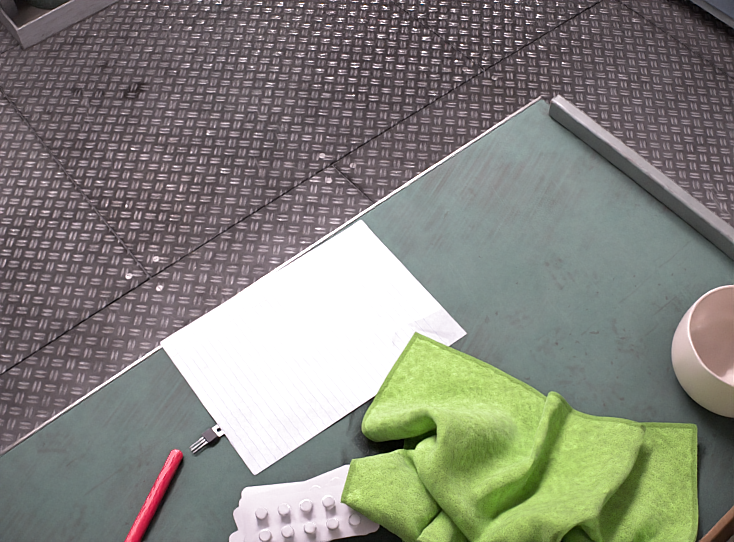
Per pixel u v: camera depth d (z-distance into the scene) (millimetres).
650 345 739
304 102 2192
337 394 717
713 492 664
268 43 2319
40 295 1876
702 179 2040
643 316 756
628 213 820
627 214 819
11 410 1719
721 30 2346
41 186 2051
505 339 745
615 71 2249
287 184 2042
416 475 645
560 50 2294
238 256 1928
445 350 737
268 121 2156
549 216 819
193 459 686
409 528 613
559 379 723
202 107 2188
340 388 720
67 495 669
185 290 1879
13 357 1788
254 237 1957
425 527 630
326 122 2152
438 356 734
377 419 680
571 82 2225
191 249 1940
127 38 2345
